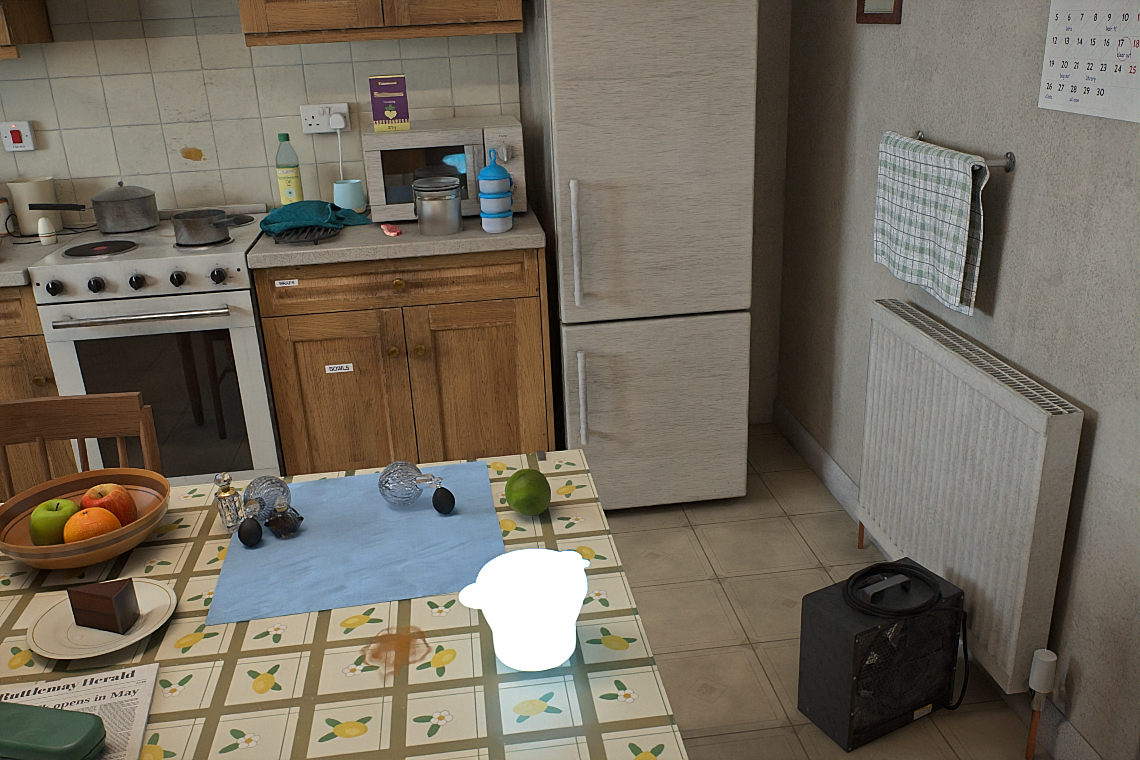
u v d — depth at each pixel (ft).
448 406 9.323
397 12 8.875
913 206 7.321
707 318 9.209
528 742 3.415
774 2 10.252
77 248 8.816
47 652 3.929
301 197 9.975
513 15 9.003
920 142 7.231
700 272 9.035
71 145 9.888
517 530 4.800
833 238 9.702
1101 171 5.642
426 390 9.222
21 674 3.901
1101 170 5.641
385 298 8.862
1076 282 5.958
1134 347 5.494
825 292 10.037
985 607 6.725
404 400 9.231
